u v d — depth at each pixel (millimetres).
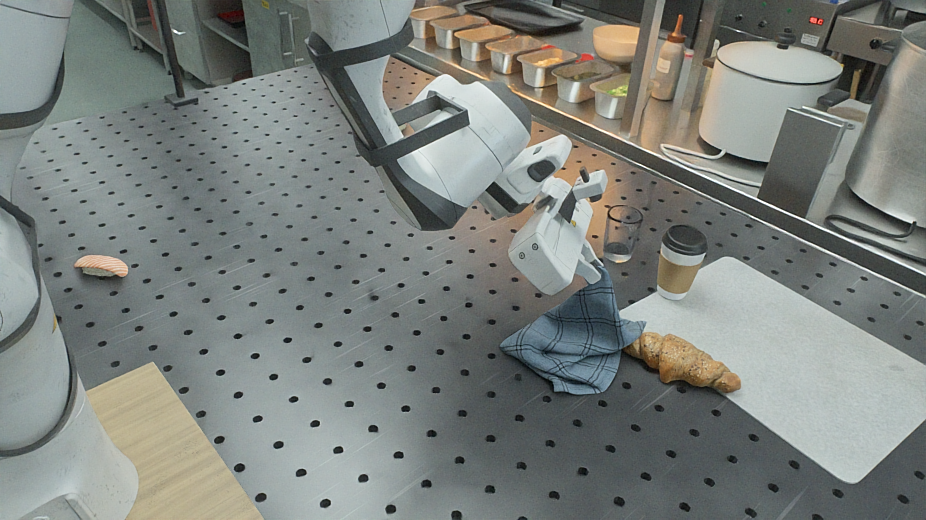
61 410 596
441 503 730
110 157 1363
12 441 571
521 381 882
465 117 687
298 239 1140
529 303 1016
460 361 910
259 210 1212
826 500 746
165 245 1114
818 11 2817
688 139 1530
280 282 1041
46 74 472
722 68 1402
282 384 866
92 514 641
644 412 844
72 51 4377
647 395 868
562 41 2094
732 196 1353
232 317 971
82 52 4366
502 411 839
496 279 1063
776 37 1380
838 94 1347
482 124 696
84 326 946
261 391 855
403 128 1506
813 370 911
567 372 876
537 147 814
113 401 817
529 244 775
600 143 1574
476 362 909
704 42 1559
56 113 3580
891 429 830
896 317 1013
